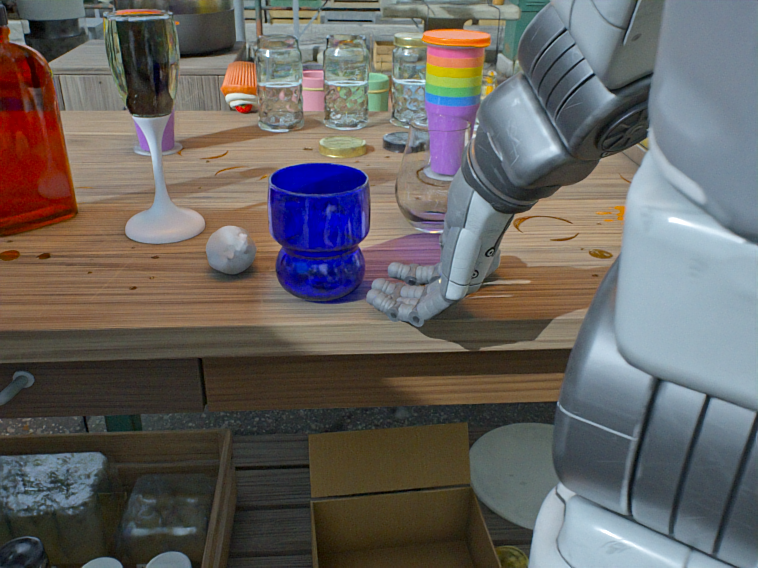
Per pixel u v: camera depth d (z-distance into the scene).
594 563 0.293
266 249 0.699
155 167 0.706
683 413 0.242
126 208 0.788
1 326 0.562
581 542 0.296
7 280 0.631
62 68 1.215
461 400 0.678
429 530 1.176
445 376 0.664
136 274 0.646
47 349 0.569
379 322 0.581
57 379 0.632
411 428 1.138
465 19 3.677
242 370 0.644
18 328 0.560
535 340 0.600
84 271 0.650
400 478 1.132
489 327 0.590
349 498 1.119
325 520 1.133
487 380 0.669
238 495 1.287
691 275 0.207
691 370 0.230
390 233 0.740
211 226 0.748
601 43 0.322
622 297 0.234
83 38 2.854
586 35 0.330
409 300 0.569
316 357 0.644
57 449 1.208
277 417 1.839
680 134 0.194
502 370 0.665
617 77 0.344
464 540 1.199
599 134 0.382
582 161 0.419
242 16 5.803
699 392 0.240
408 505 1.144
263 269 0.660
